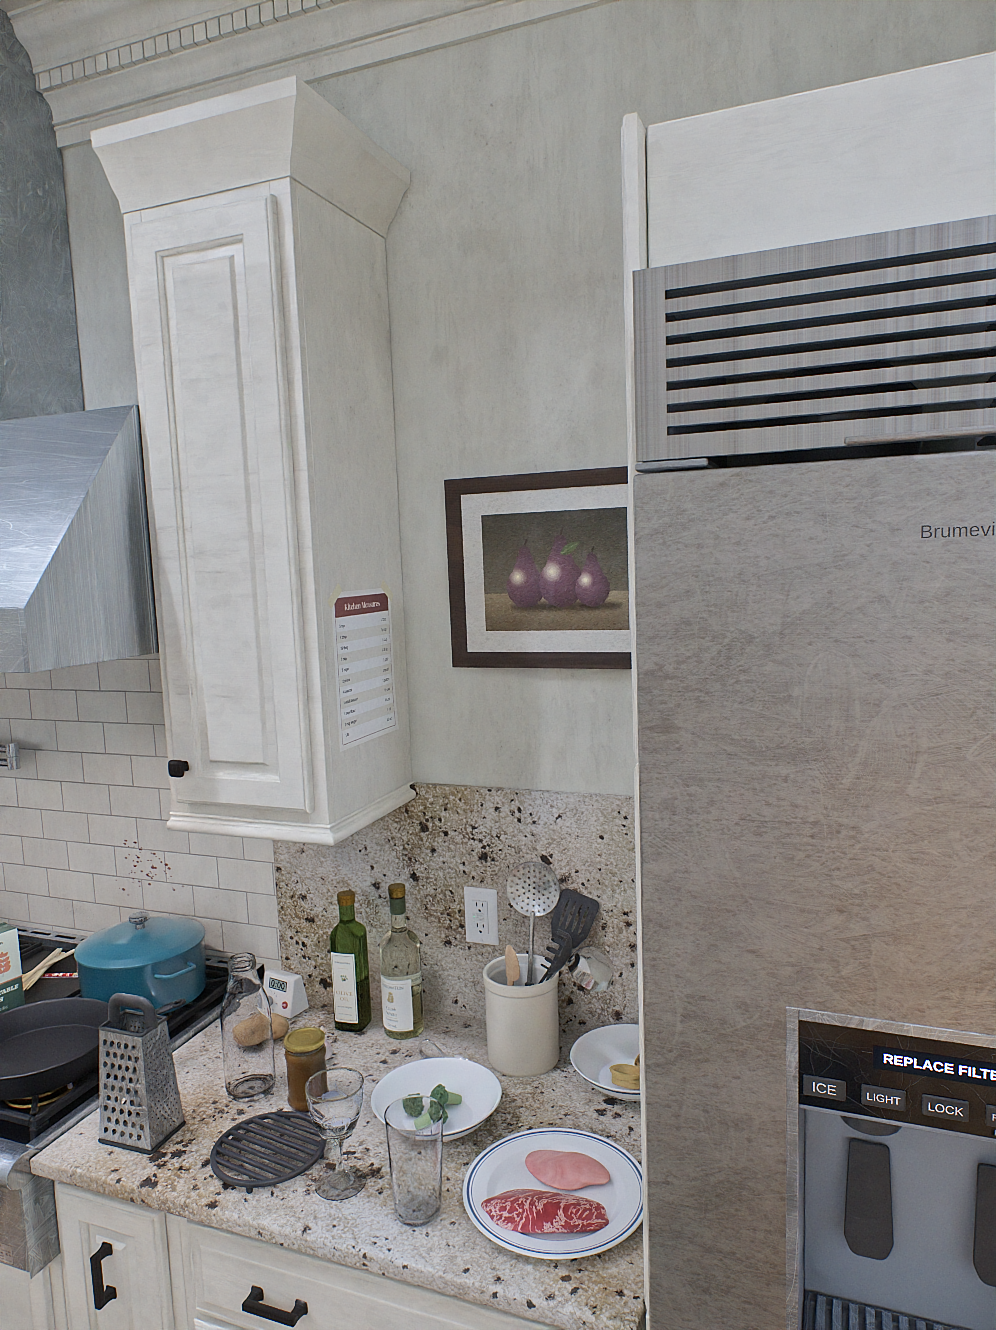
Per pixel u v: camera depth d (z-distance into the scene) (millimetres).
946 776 844
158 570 1603
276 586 1512
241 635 1552
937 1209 1013
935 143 870
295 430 1486
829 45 1417
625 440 1610
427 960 1868
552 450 1661
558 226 1607
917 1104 889
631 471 983
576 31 1555
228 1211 1317
